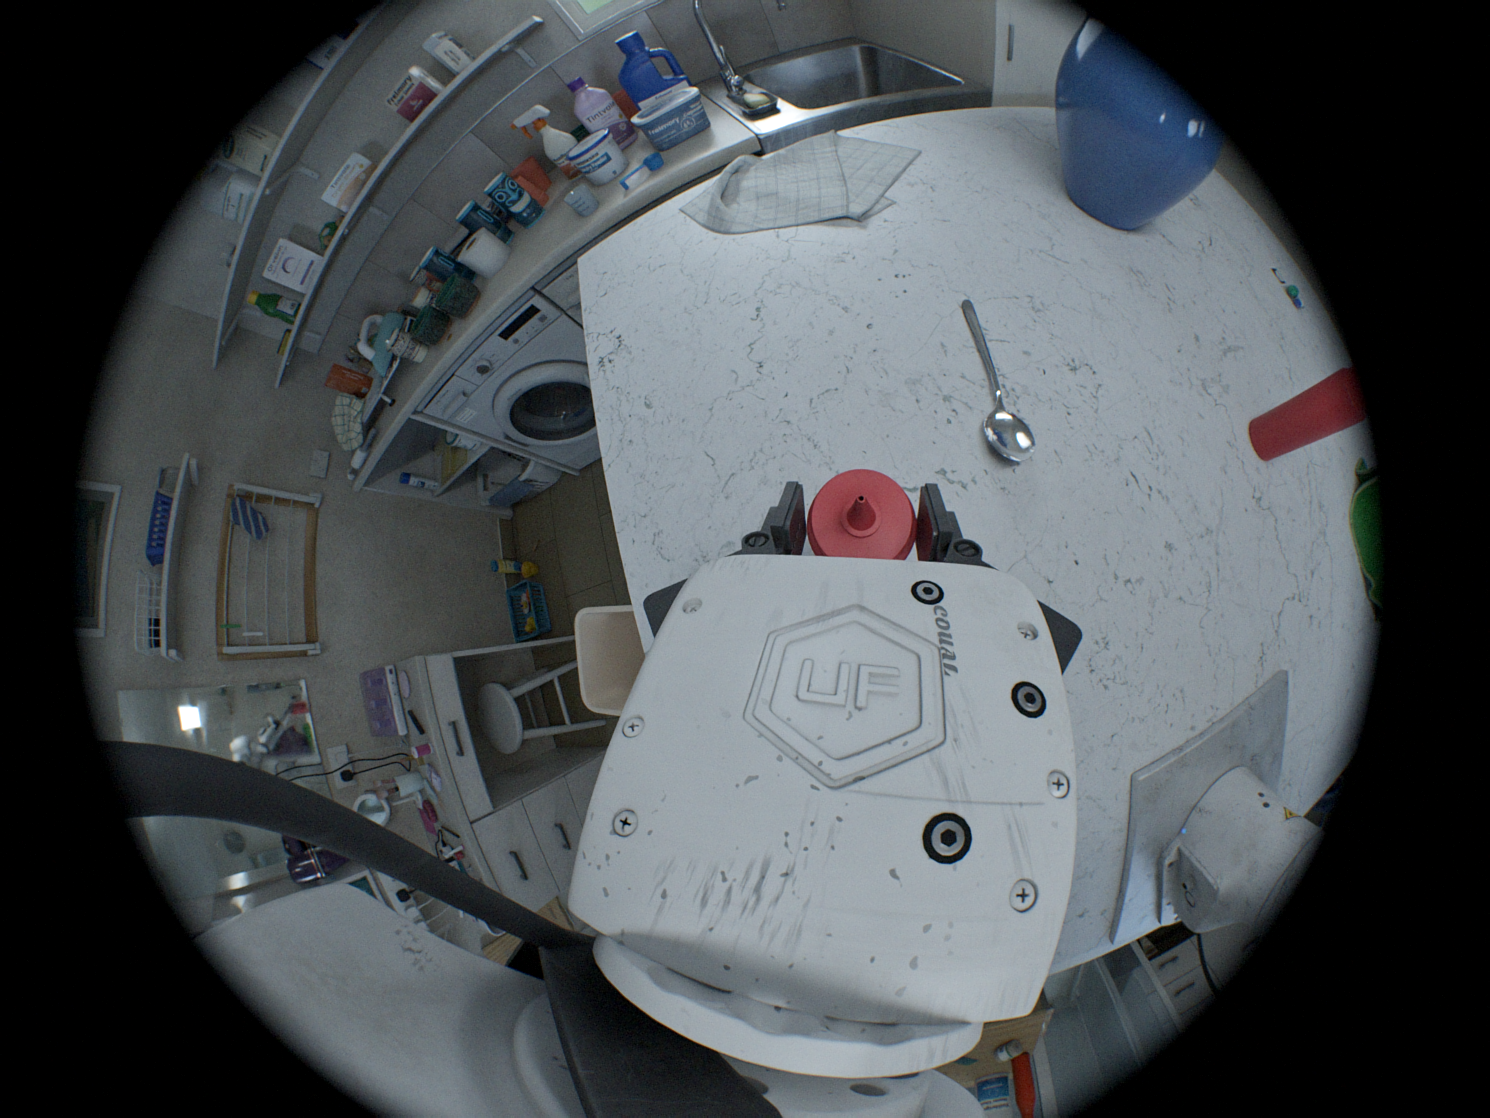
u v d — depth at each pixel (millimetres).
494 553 1658
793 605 84
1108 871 167
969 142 251
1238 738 112
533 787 1053
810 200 331
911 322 294
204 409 364
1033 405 249
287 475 720
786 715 63
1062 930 171
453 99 311
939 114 263
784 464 335
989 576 77
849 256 320
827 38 348
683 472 374
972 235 265
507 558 1722
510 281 614
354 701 820
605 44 318
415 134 334
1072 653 73
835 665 69
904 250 296
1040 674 55
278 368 644
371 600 997
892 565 88
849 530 144
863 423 310
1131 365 201
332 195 299
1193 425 170
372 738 832
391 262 697
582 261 488
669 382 391
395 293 819
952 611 72
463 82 249
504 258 638
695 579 101
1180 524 182
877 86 449
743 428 353
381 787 784
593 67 381
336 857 448
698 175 478
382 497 1122
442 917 705
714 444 364
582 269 484
